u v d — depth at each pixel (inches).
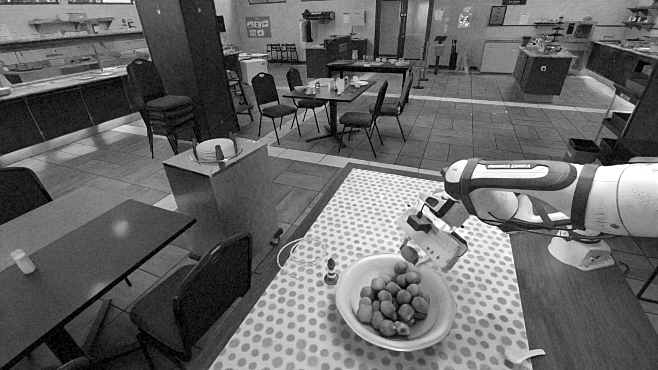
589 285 41.51
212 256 40.90
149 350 66.44
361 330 32.62
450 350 34.12
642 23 259.61
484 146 160.76
